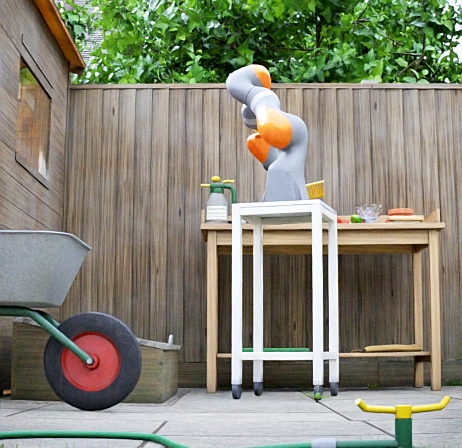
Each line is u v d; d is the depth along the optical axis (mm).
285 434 2307
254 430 2437
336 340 4329
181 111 5704
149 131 5682
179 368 5376
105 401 3128
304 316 5409
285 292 5443
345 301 5425
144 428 2476
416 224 4835
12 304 3241
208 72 7824
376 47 8547
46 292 3085
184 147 5653
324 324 5403
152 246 5538
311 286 5451
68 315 5461
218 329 5420
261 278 4525
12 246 3013
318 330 4029
